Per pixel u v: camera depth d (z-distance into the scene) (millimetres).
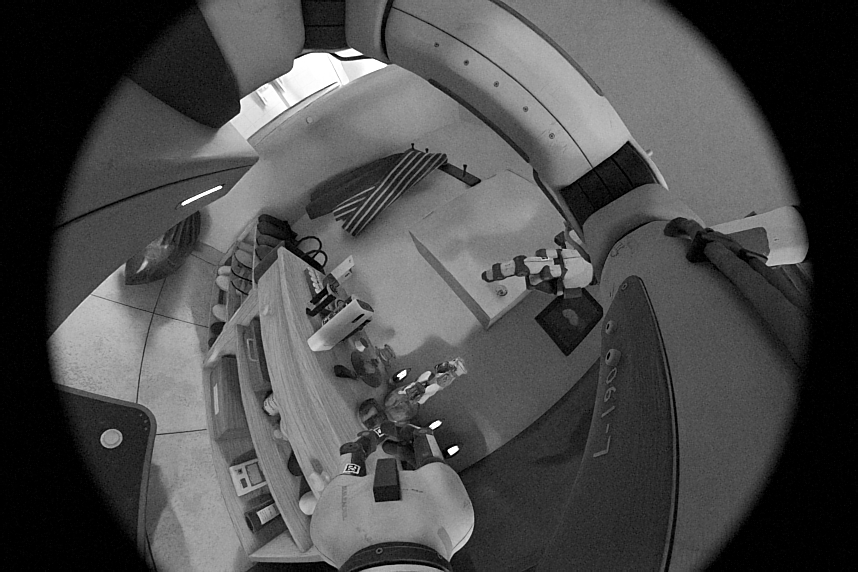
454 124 1140
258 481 361
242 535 203
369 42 80
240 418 410
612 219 82
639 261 54
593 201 115
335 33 74
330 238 931
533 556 100
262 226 735
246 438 460
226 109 63
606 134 77
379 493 72
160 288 427
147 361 283
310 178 967
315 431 257
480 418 495
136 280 290
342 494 79
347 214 823
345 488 84
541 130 96
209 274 768
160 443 206
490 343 565
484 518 209
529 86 74
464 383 543
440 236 561
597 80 333
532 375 500
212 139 64
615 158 88
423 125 1079
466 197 598
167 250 377
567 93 67
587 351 474
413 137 1130
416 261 732
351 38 81
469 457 458
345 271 541
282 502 246
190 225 464
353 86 648
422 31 63
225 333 459
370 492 77
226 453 354
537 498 188
